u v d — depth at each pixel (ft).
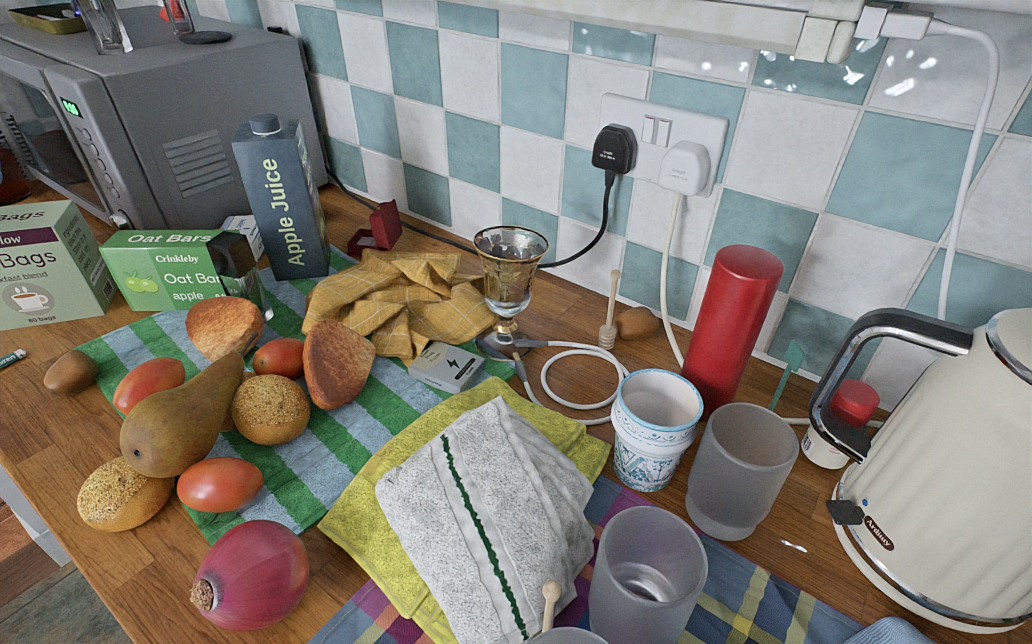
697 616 1.404
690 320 2.315
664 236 2.185
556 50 2.066
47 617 4.191
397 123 2.794
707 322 1.554
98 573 1.467
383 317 2.188
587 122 2.134
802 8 1.135
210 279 2.242
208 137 2.622
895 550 1.375
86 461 1.747
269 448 1.782
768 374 2.114
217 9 3.213
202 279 2.241
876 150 1.610
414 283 2.544
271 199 2.275
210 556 1.266
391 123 2.811
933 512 1.269
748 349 1.567
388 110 2.775
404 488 1.378
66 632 4.110
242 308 2.084
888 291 1.787
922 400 1.291
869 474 1.456
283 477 1.697
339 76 2.867
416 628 1.370
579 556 1.465
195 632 1.357
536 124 2.280
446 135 2.631
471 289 2.386
